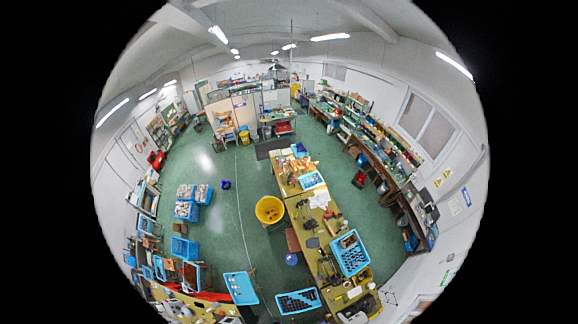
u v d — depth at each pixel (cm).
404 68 100.6
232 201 227.1
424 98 92.0
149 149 224.4
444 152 74.9
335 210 149.0
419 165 141.1
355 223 193.7
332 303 56.5
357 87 261.4
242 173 279.1
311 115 494.5
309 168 200.1
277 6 76.6
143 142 185.2
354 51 197.9
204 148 346.2
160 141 300.7
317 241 120.6
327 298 63.6
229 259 143.0
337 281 69.1
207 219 191.0
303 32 253.5
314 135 388.5
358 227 186.9
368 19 49.1
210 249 148.2
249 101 307.5
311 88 483.4
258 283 118.0
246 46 442.3
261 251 162.6
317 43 312.7
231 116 299.7
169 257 96.3
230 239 171.2
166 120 334.7
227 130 291.3
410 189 151.9
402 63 97.5
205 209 205.8
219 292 86.4
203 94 370.4
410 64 80.5
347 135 357.5
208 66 451.3
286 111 336.6
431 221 83.3
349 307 44.8
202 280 93.5
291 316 67.8
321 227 133.7
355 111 273.2
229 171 282.0
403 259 104.3
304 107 558.0
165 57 96.4
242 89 457.3
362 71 215.9
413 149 152.2
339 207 221.3
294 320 57.1
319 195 165.8
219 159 310.5
